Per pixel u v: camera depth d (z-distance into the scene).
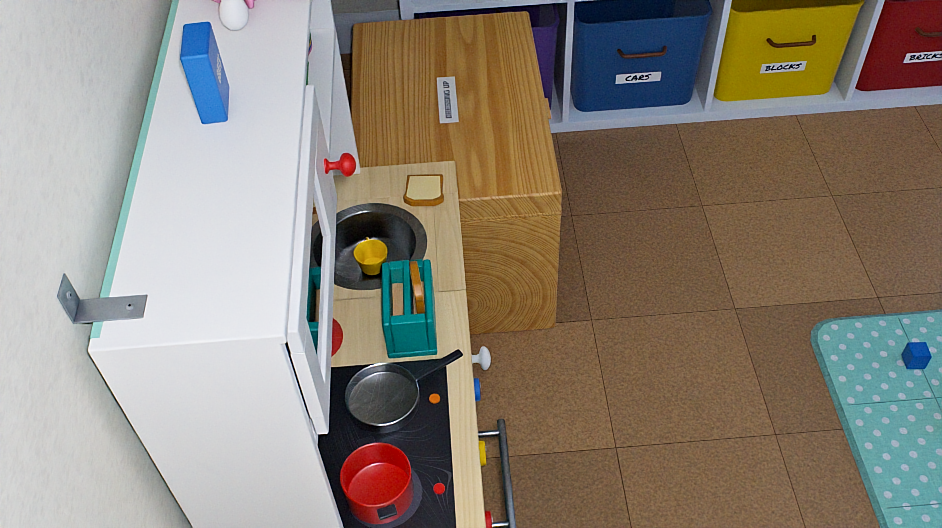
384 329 1.234
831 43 2.254
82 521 0.746
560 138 2.354
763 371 1.882
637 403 1.843
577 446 1.785
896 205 2.166
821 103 2.362
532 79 1.876
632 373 1.889
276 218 0.825
